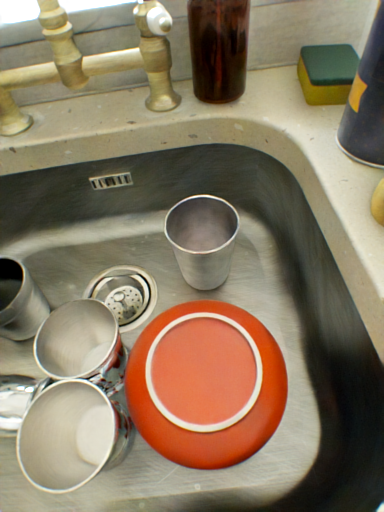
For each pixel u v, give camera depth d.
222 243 0.432
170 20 0.256
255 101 0.382
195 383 0.273
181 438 0.252
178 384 0.274
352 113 0.282
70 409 0.309
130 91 0.430
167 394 0.270
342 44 0.384
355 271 0.250
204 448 0.248
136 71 0.421
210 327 0.302
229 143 0.402
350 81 0.336
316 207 0.309
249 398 0.261
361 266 0.240
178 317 0.314
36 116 0.416
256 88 0.401
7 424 0.290
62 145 0.387
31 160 0.400
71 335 0.346
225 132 0.390
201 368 0.280
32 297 0.373
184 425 0.250
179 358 0.288
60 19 0.307
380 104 0.252
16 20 0.363
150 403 0.269
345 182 0.286
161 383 0.276
